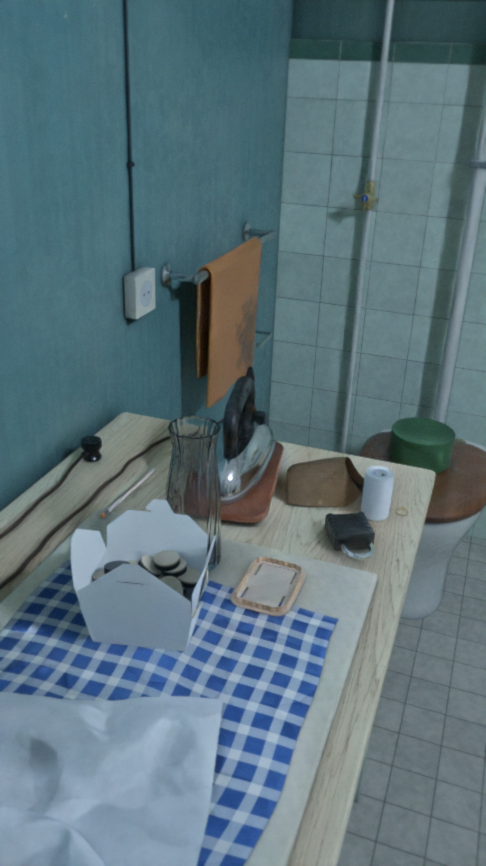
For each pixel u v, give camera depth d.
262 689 0.826
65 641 0.884
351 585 1.001
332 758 0.762
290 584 0.991
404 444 2.000
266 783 0.718
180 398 1.822
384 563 1.065
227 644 0.887
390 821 1.584
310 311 2.430
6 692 0.777
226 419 1.140
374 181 2.160
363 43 2.056
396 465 1.329
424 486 1.265
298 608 0.951
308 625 0.923
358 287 2.305
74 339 1.305
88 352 1.360
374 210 2.231
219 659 0.865
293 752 0.754
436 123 2.077
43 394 1.244
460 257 2.134
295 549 1.089
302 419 2.603
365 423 2.527
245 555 1.054
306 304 2.425
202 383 1.947
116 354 1.464
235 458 1.168
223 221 1.881
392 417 2.484
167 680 0.833
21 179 1.086
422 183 2.154
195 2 1.514
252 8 1.808
